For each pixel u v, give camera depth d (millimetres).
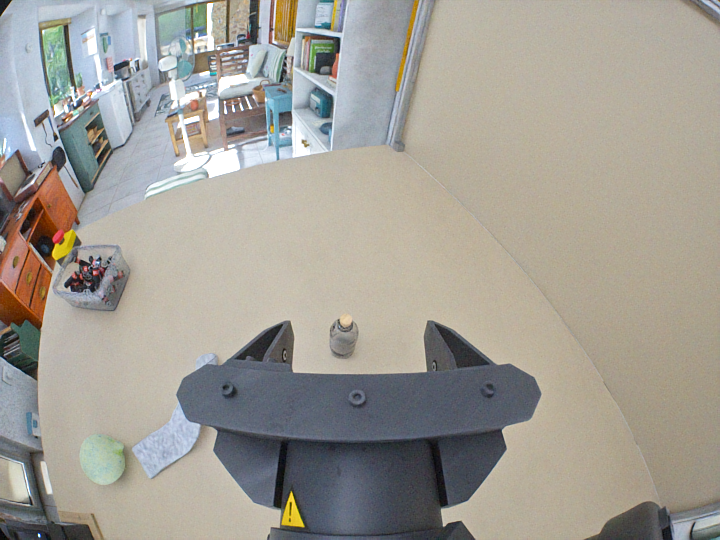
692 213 193
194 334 370
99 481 142
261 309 422
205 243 485
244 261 474
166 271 428
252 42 3889
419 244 571
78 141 1218
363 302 462
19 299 506
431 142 711
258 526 218
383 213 616
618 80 227
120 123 1920
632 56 177
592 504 244
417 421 62
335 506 53
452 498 65
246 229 524
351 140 1233
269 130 2077
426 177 752
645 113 213
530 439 339
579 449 323
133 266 417
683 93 127
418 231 597
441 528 51
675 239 236
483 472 72
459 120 591
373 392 69
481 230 641
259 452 77
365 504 54
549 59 320
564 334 482
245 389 66
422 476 66
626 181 297
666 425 247
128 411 260
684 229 215
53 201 913
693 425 178
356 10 700
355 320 439
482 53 439
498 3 326
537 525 238
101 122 1636
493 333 461
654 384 292
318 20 1093
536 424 357
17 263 514
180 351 347
